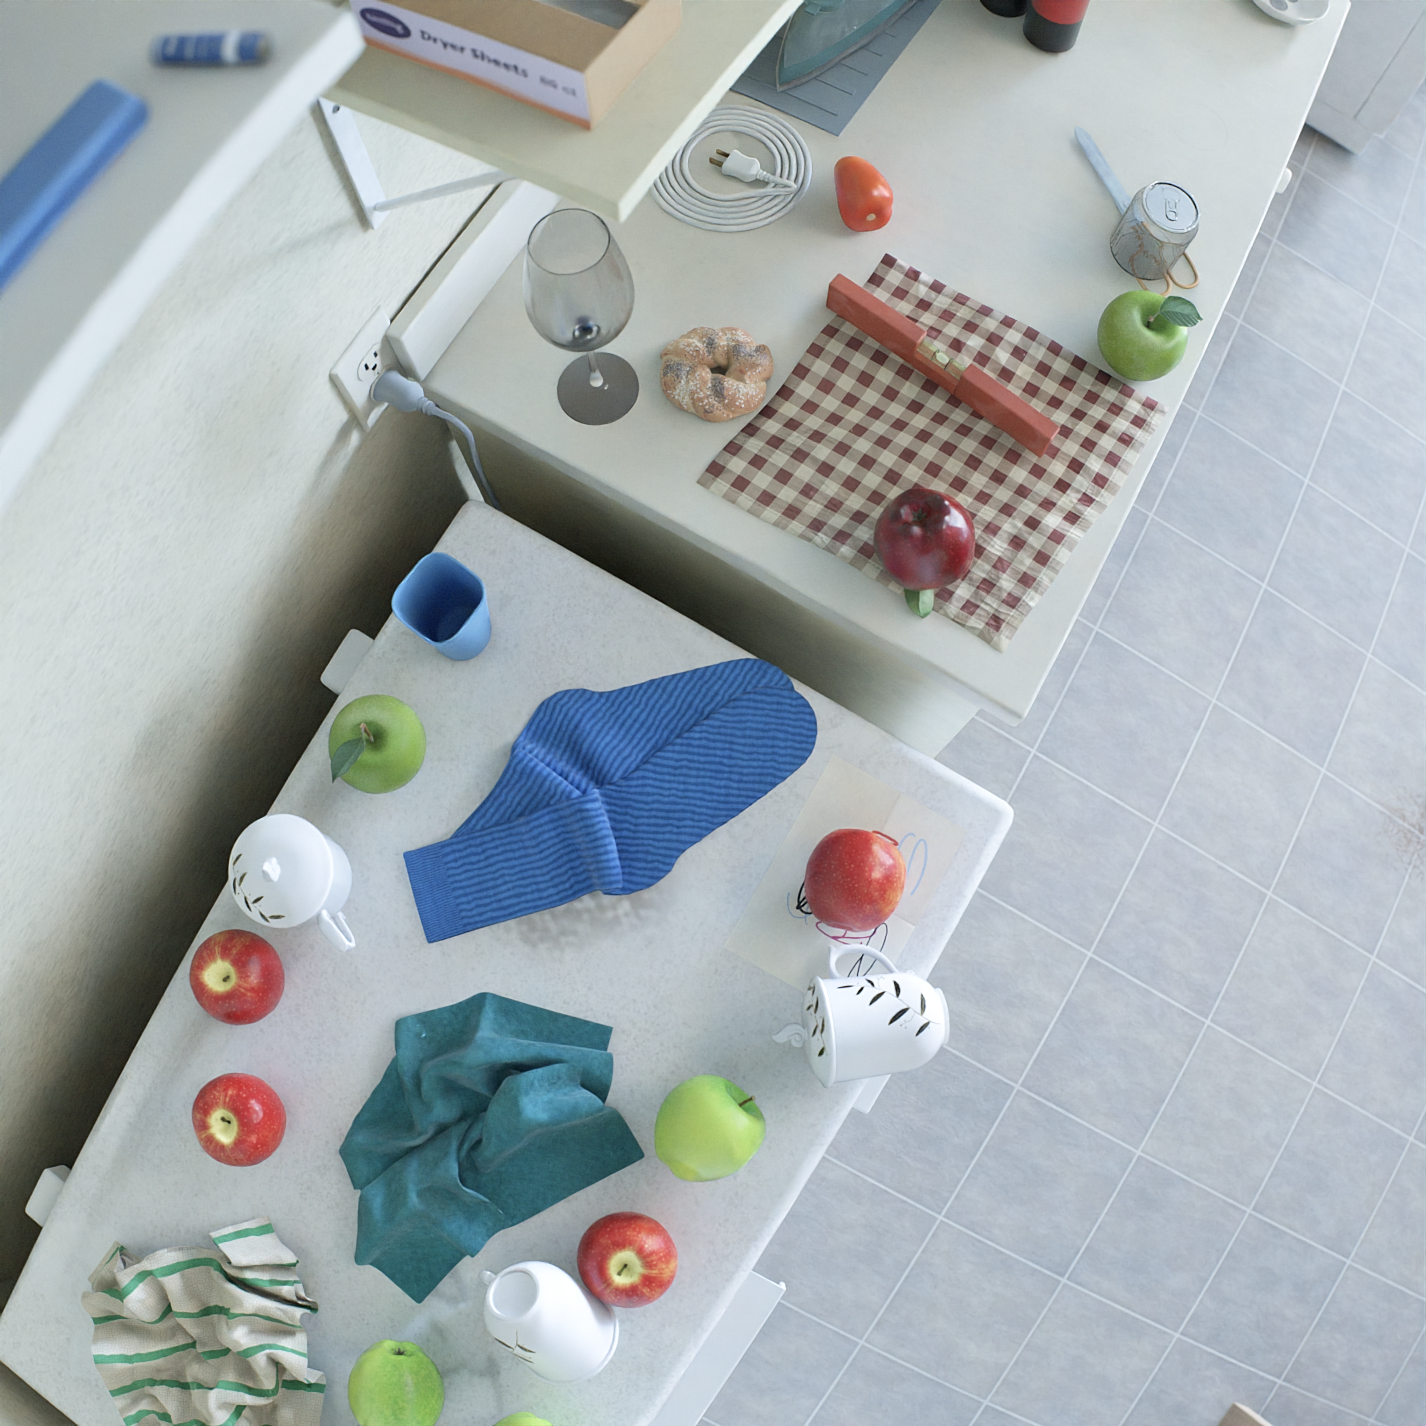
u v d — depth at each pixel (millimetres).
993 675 974
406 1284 920
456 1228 913
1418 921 1813
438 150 869
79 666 800
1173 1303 1694
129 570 803
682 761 1003
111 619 811
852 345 1033
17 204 315
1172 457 1978
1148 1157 1745
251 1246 895
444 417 985
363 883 991
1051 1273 1709
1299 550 1945
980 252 1055
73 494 699
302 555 1042
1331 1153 1738
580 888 985
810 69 1078
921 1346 1688
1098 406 1022
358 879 992
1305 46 1124
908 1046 893
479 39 589
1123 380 1029
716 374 1003
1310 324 2038
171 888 1119
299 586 1068
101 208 327
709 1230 933
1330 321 2040
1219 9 1132
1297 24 1113
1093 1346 1682
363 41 645
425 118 630
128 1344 876
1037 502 1003
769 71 1096
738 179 1071
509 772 985
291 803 1005
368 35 633
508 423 1020
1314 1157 1737
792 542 997
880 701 1190
